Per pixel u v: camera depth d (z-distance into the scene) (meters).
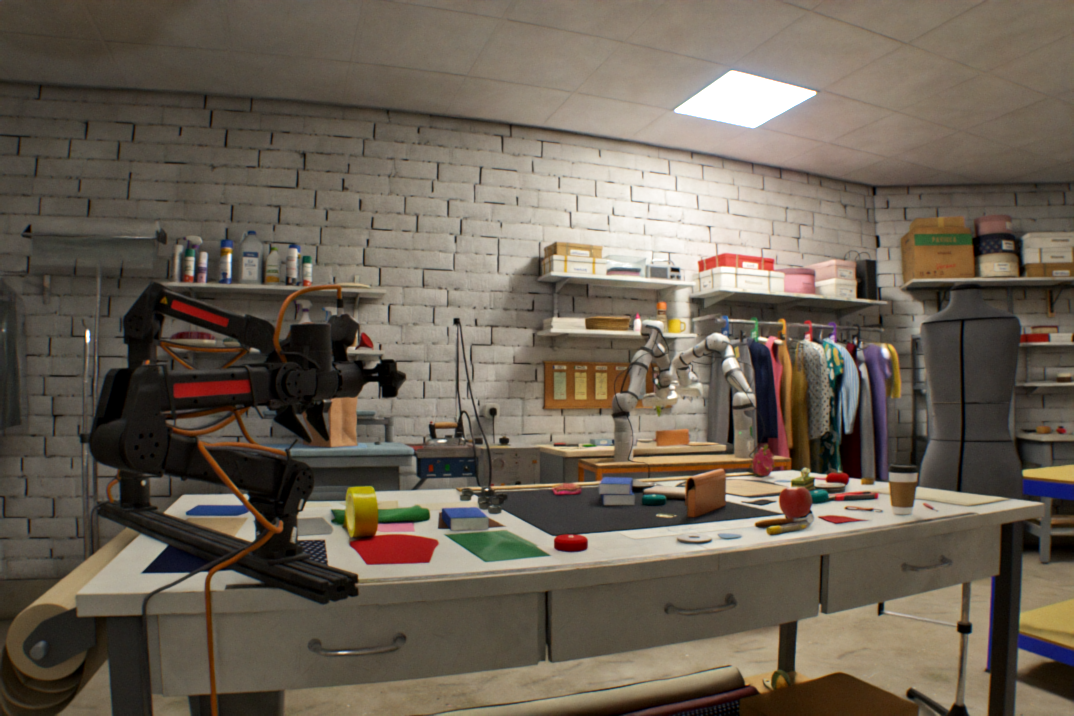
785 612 1.246
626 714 1.816
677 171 4.456
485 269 3.984
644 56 3.181
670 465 3.227
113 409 0.765
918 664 2.663
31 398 3.123
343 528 1.335
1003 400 1.935
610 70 3.341
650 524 1.392
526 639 1.070
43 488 3.127
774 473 2.279
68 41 2.780
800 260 4.784
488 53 3.164
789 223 4.764
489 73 3.380
